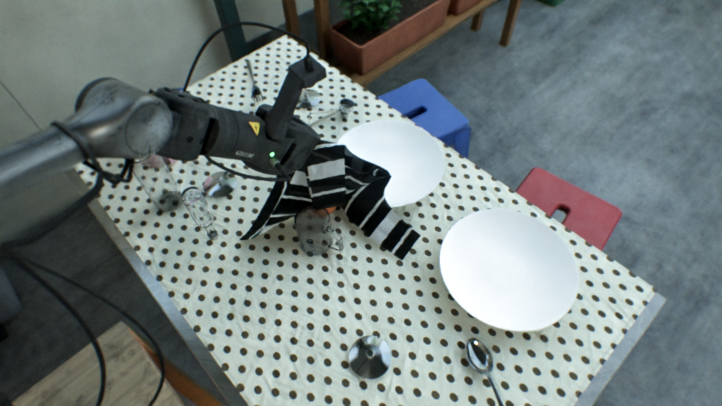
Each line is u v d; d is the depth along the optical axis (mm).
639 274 1626
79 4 1454
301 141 667
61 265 1698
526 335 760
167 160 990
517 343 753
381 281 824
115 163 1007
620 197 1828
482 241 856
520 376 722
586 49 2397
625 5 2631
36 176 386
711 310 1542
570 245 860
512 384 715
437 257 851
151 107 444
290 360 744
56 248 1742
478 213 863
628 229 1738
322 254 860
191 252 869
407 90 1565
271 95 1129
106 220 918
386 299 804
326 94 1127
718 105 2127
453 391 711
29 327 1558
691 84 2217
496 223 866
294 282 827
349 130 997
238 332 774
